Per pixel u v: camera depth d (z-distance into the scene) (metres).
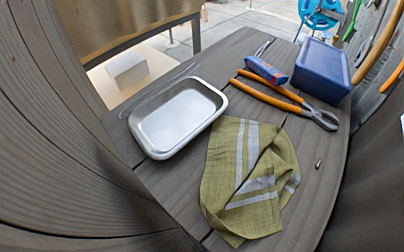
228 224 0.150
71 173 0.133
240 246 0.130
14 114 0.078
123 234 0.145
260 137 0.215
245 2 3.851
